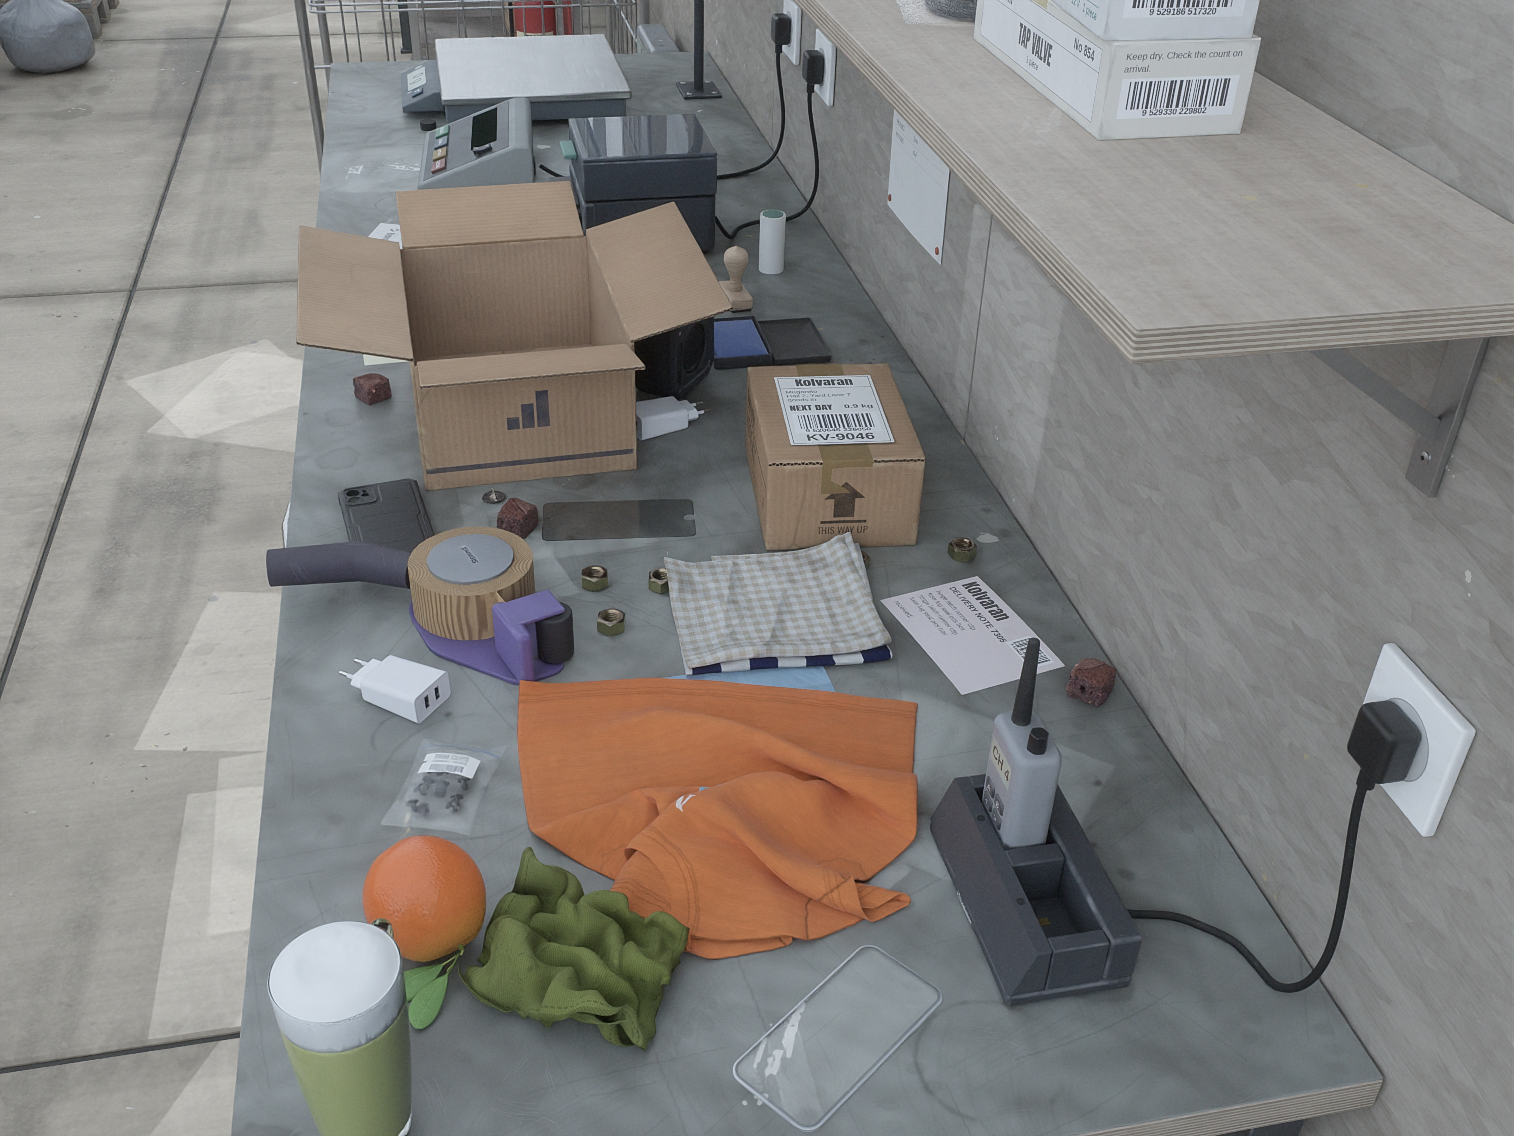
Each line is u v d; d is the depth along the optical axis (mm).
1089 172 791
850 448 1379
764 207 2165
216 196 4592
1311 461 950
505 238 1664
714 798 1071
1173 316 639
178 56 5843
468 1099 900
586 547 1406
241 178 4729
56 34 5490
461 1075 914
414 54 5300
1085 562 1320
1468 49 769
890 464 1367
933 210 1626
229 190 4638
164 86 5513
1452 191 782
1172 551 1152
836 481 1371
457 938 957
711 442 1581
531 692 1218
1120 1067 932
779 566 1373
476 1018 950
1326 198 768
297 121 5217
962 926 1025
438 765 1125
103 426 3374
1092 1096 913
